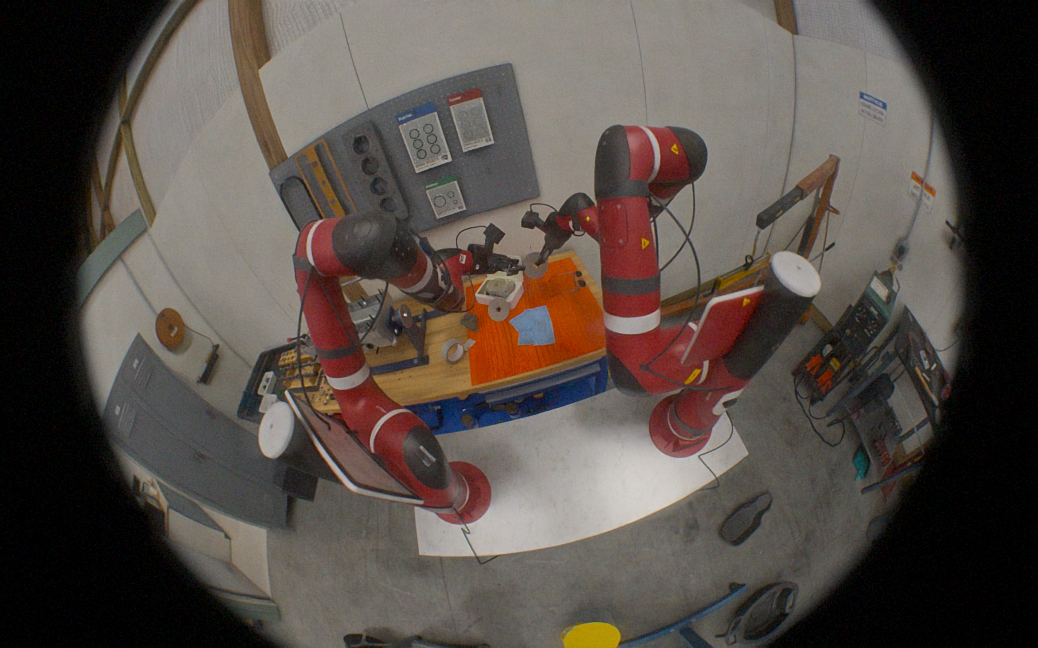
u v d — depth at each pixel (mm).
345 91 691
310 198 874
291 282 1135
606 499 477
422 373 957
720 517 685
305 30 490
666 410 582
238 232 846
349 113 753
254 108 548
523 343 979
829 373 829
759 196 1420
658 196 471
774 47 639
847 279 869
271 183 793
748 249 1781
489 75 787
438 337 1096
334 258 324
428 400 881
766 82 831
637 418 636
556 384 985
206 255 809
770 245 1765
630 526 860
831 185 779
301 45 480
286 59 487
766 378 1204
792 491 526
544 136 1001
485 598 607
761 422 1004
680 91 912
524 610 528
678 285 1818
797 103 876
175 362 584
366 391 452
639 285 366
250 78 446
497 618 482
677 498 415
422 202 1057
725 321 273
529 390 976
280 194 807
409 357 1034
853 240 761
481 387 873
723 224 1519
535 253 1004
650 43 754
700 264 1728
